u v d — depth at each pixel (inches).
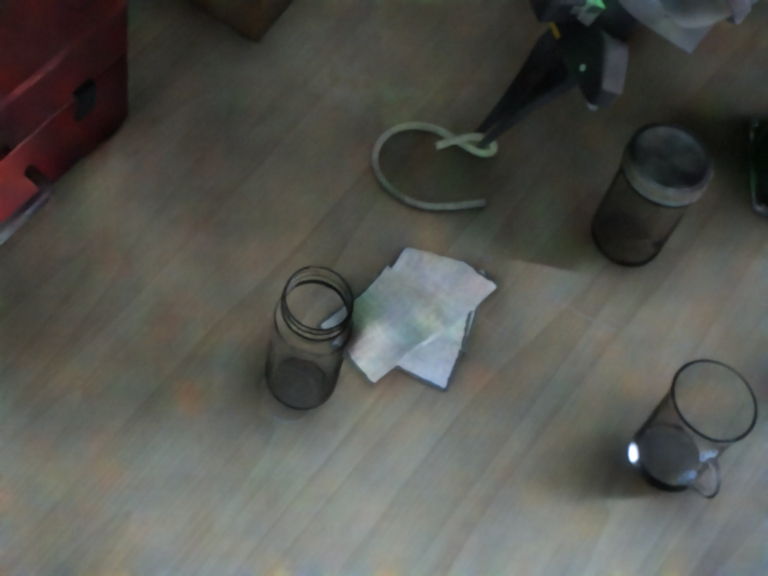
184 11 53.18
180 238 47.16
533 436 43.22
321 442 42.93
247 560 40.69
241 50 52.11
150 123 49.99
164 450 42.65
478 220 47.89
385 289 45.54
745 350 45.18
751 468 42.77
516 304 45.97
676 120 50.66
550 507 41.88
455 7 53.64
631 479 42.47
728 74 52.00
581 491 42.20
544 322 45.60
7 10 44.20
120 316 45.34
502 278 46.55
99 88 46.60
